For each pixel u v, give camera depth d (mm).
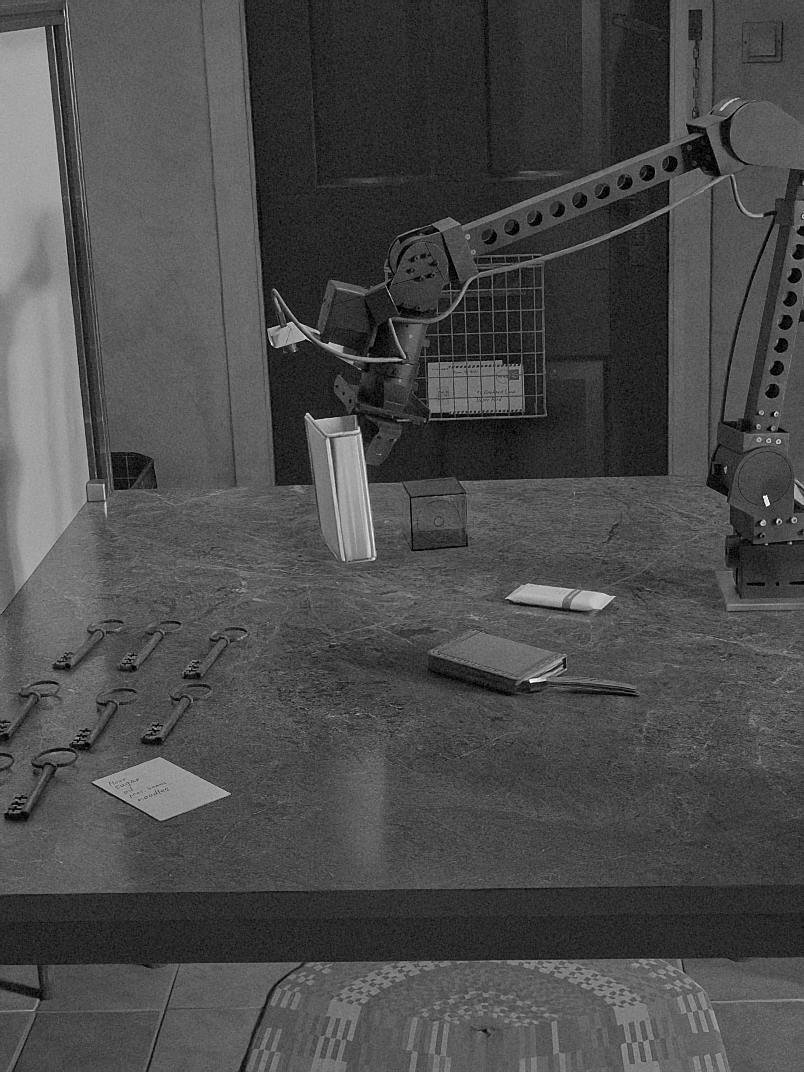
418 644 2060
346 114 3748
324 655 2039
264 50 3711
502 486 2665
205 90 3727
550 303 3850
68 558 2421
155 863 1578
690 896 1503
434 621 2130
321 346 1934
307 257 3839
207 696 1917
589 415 3928
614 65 3693
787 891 1497
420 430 3951
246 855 1585
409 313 1977
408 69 3715
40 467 2420
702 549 2344
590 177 1984
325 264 3843
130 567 2373
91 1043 2725
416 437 3957
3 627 2173
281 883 1534
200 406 3936
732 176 1972
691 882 1505
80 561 2407
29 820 1669
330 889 1520
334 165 3784
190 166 3776
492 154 3770
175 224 3815
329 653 2044
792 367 3858
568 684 1898
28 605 2246
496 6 3675
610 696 1891
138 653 2050
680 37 3644
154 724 1853
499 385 3865
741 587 2129
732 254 3788
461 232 1948
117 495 2706
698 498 2564
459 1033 2697
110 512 2622
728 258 3791
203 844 1609
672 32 3655
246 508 2612
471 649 1980
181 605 2221
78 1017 2795
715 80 3681
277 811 1665
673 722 1820
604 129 3741
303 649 2060
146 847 1608
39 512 2409
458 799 1673
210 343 3891
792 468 2082
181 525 2545
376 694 1923
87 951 1561
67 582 2325
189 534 2502
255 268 3826
